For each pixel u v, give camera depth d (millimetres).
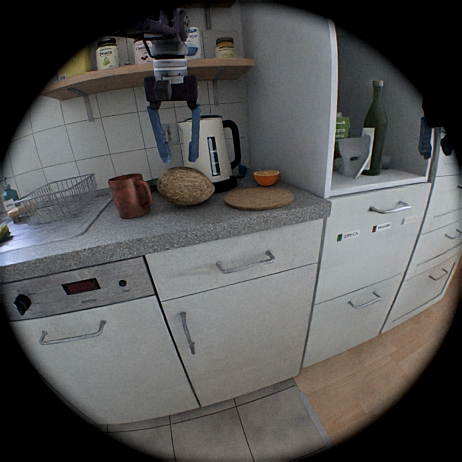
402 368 879
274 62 610
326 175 518
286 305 628
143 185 467
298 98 548
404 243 706
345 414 757
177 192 488
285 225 476
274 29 553
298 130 586
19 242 445
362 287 740
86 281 423
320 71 440
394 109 667
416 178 615
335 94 434
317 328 770
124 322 496
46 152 754
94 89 664
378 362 942
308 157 571
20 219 614
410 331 1058
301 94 531
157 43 318
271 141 761
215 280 514
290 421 773
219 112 879
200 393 725
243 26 735
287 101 602
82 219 545
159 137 437
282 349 731
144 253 413
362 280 720
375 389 825
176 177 481
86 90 650
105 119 773
